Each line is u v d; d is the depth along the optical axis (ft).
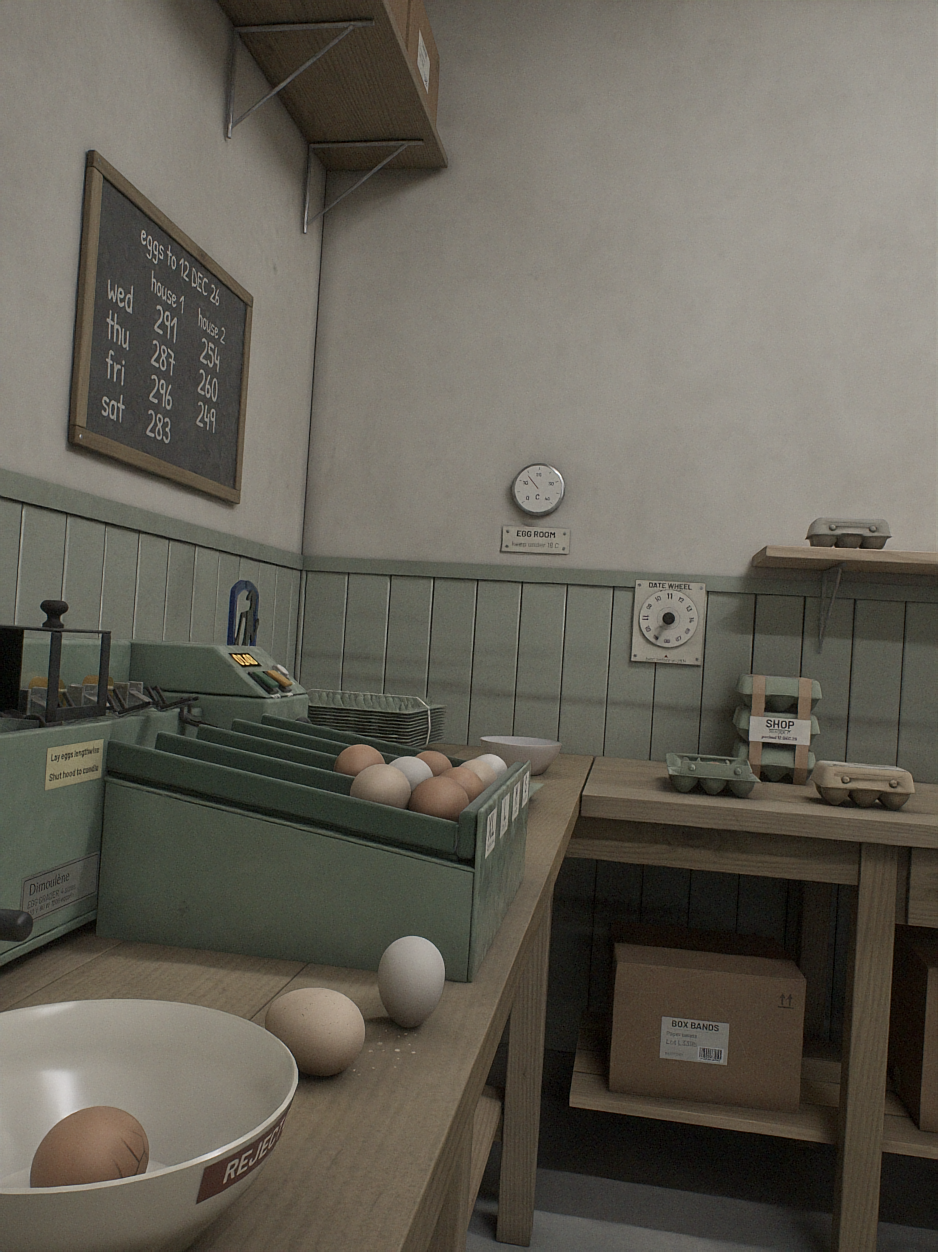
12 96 4.188
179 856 2.510
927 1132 5.699
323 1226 1.365
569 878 7.654
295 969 2.392
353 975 2.375
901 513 7.296
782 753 6.600
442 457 7.912
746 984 5.877
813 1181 6.589
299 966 2.415
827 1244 5.884
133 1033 1.581
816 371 7.424
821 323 7.426
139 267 5.227
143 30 5.193
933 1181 6.687
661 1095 5.932
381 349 8.021
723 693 7.487
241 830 2.483
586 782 6.422
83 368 4.740
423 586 7.912
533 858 3.805
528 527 7.762
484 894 2.483
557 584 7.726
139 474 5.429
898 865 5.411
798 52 7.500
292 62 6.576
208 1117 1.489
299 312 7.717
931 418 7.275
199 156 5.903
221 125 6.169
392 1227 1.372
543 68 7.840
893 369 7.329
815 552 6.605
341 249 8.100
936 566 6.595
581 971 7.622
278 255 7.221
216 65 6.052
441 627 7.880
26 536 4.459
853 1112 5.406
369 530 8.004
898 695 7.266
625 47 7.730
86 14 4.680
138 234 5.197
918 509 7.276
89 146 4.770
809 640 7.386
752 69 7.557
